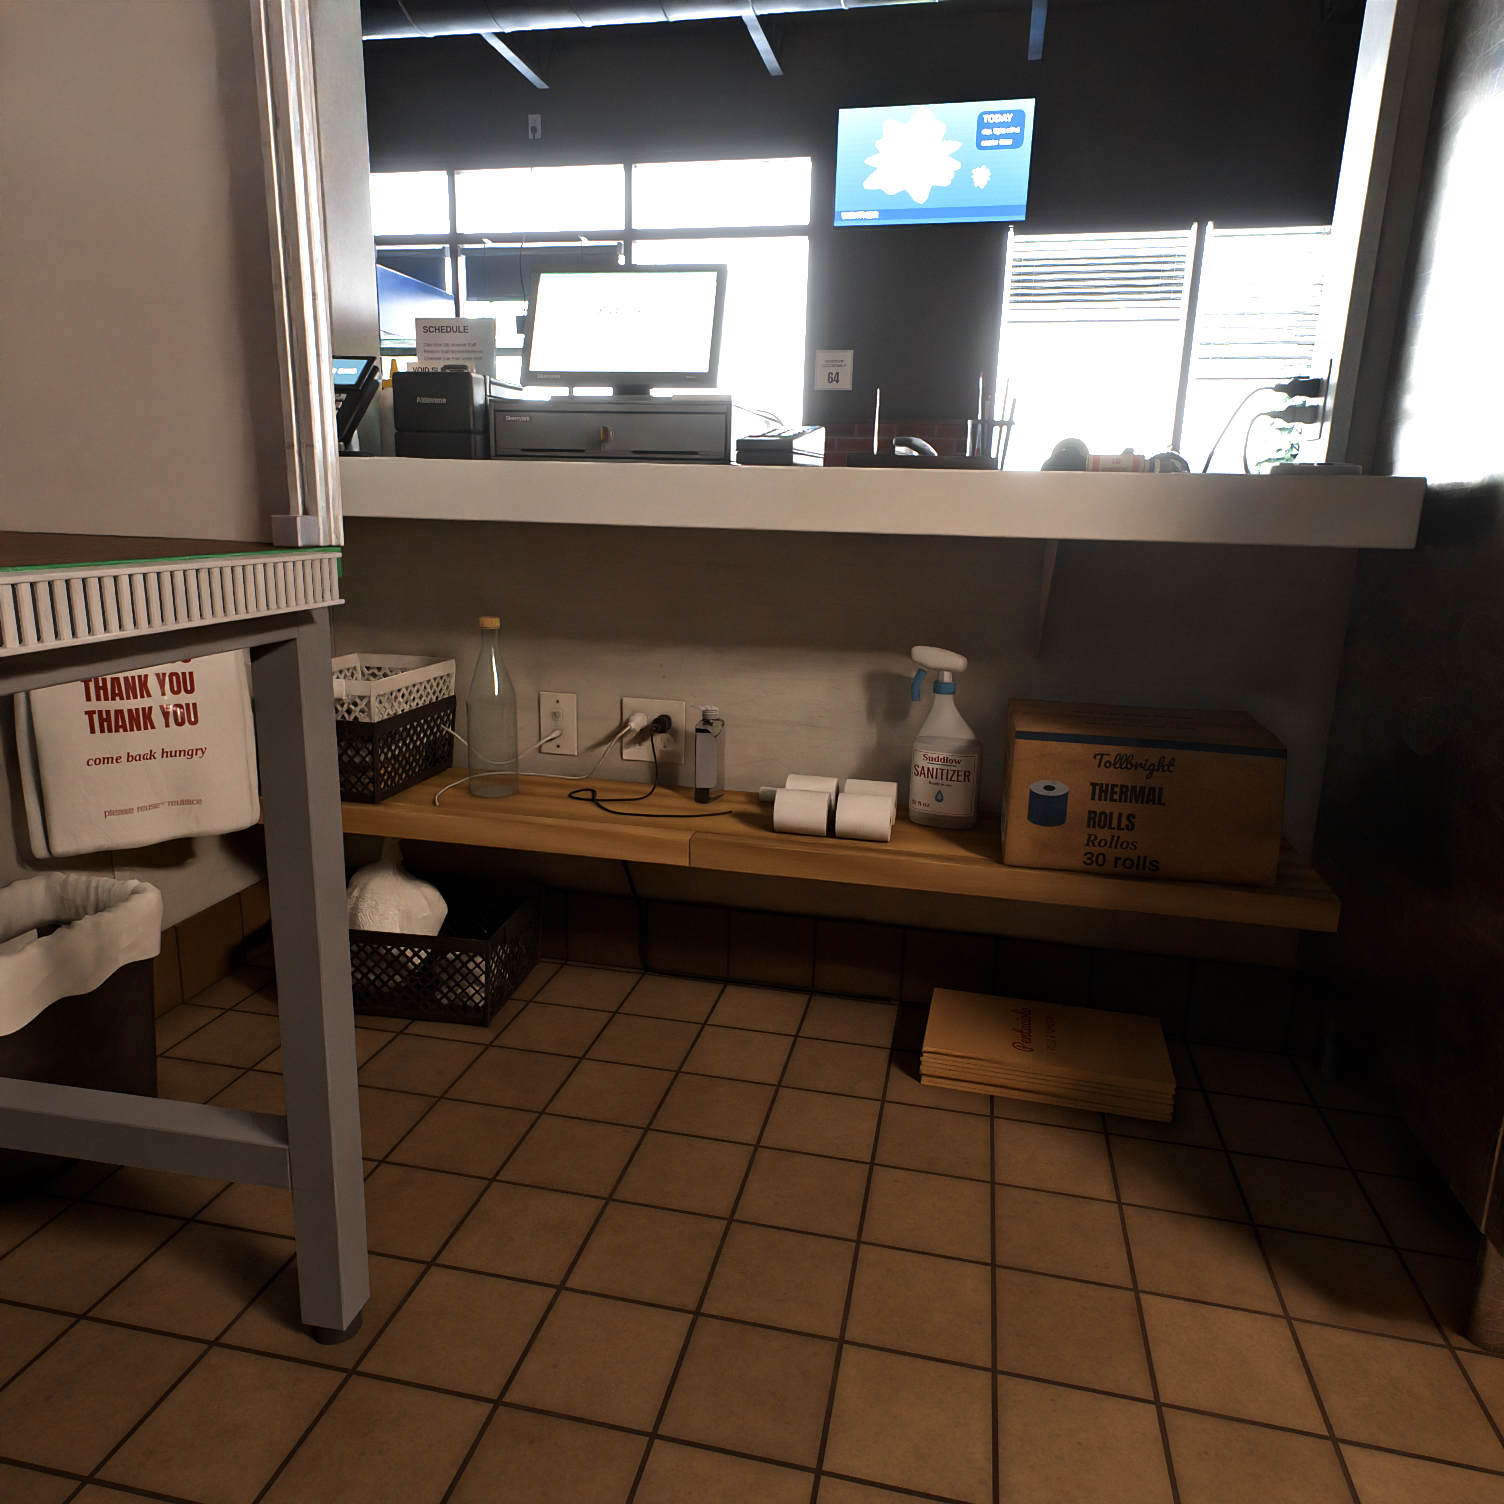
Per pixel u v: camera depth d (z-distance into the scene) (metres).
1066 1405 1.060
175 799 1.566
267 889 2.023
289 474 0.939
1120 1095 1.555
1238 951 1.760
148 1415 1.025
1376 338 1.531
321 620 0.971
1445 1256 1.291
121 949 1.413
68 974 1.332
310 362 0.914
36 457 1.017
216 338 0.956
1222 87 4.996
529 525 1.867
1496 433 1.179
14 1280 1.193
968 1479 0.978
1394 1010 1.329
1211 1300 1.206
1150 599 1.671
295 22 0.872
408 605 1.950
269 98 0.872
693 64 5.466
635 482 1.453
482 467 1.496
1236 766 1.431
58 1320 1.138
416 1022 1.780
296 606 0.866
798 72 5.368
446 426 1.747
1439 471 1.319
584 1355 1.104
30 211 0.964
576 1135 1.478
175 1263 1.222
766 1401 1.054
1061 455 1.796
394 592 1.951
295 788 0.973
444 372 1.731
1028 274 5.355
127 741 1.508
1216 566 1.641
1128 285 5.262
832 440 5.703
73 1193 1.338
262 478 0.977
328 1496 0.947
